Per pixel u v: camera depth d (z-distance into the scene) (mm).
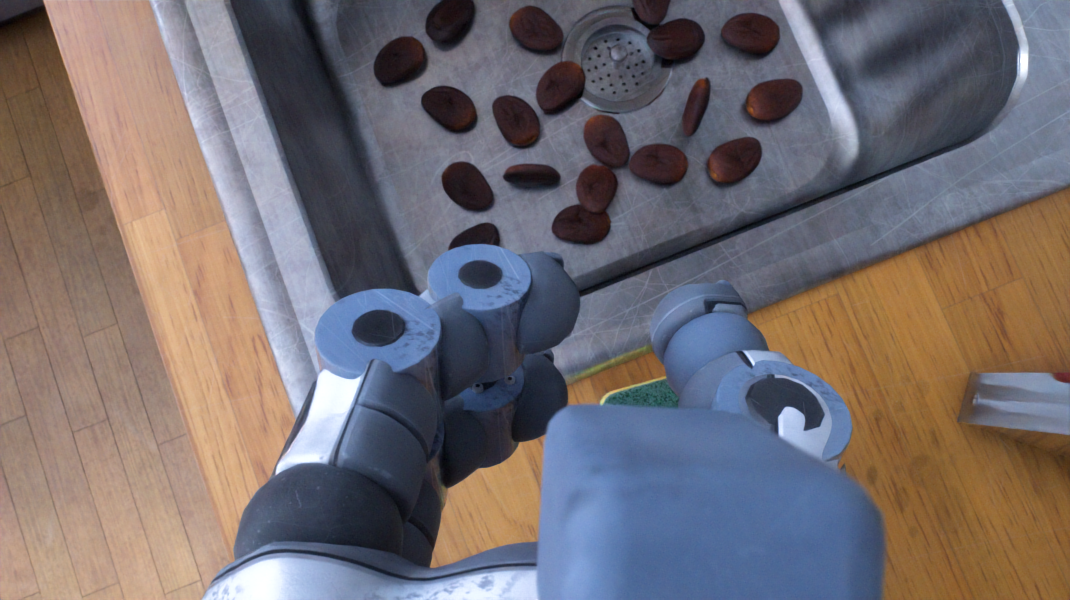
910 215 358
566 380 357
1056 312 354
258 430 363
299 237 370
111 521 1259
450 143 540
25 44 1355
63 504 1265
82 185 1322
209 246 374
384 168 539
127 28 388
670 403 325
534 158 536
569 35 543
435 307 143
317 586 98
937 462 349
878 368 355
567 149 536
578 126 537
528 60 544
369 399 124
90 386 1284
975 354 354
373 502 113
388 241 518
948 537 346
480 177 525
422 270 530
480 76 544
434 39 539
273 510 108
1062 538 344
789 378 152
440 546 354
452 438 162
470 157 538
